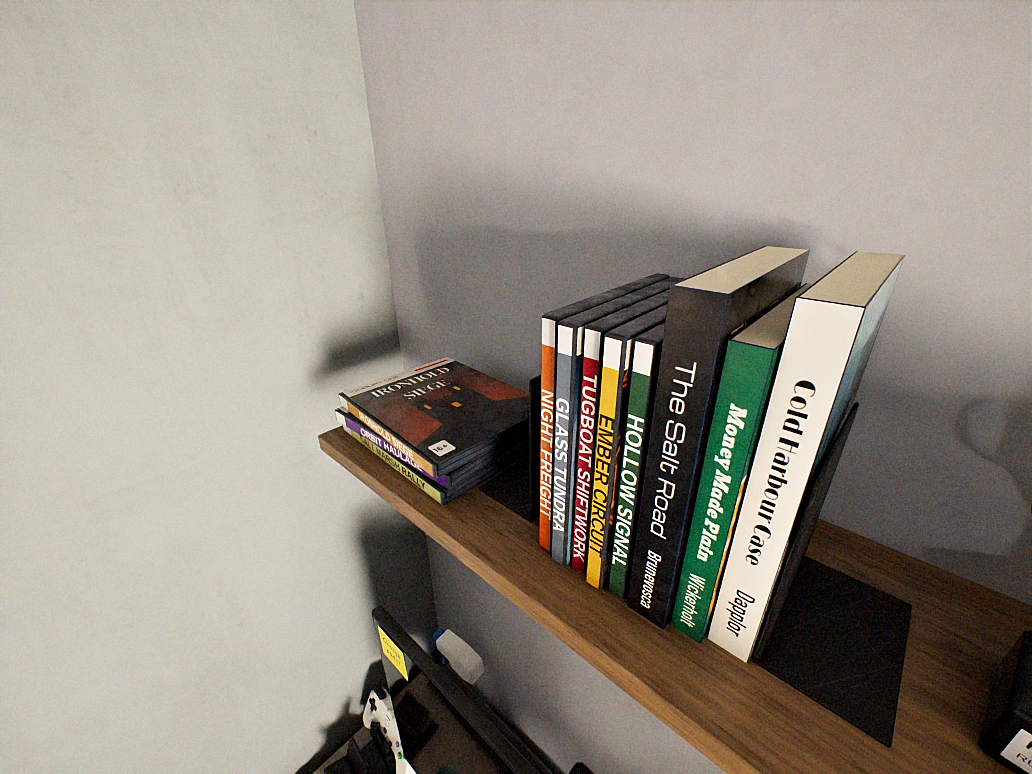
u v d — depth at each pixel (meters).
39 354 0.398
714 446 0.207
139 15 0.384
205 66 0.424
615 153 0.356
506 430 0.388
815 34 0.254
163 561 0.521
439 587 0.881
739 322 0.197
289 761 0.754
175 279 0.454
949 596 0.279
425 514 0.352
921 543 0.302
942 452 0.278
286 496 0.612
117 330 0.432
